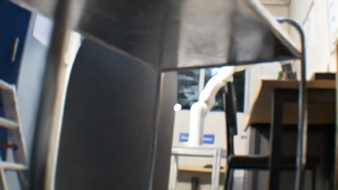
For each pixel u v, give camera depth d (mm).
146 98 1502
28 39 2626
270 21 920
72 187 1363
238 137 4375
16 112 2178
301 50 1159
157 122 1371
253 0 837
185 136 4468
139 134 1443
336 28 2470
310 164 1547
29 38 2640
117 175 1362
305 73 1129
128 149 1407
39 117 329
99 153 1387
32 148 319
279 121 1362
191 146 2389
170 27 1018
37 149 318
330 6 2654
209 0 846
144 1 882
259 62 1233
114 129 1422
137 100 1482
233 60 1239
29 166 313
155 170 1447
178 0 861
